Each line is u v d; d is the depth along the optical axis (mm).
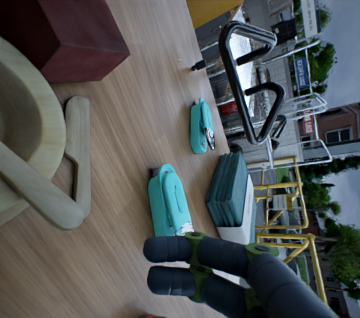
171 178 270
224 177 472
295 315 54
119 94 254
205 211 426
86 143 194
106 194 213
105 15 170
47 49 130
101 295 190
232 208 409
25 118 134
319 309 54
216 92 3276
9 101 132
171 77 386
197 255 107
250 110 788
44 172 130
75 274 172
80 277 175
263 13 2727
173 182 272
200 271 108
